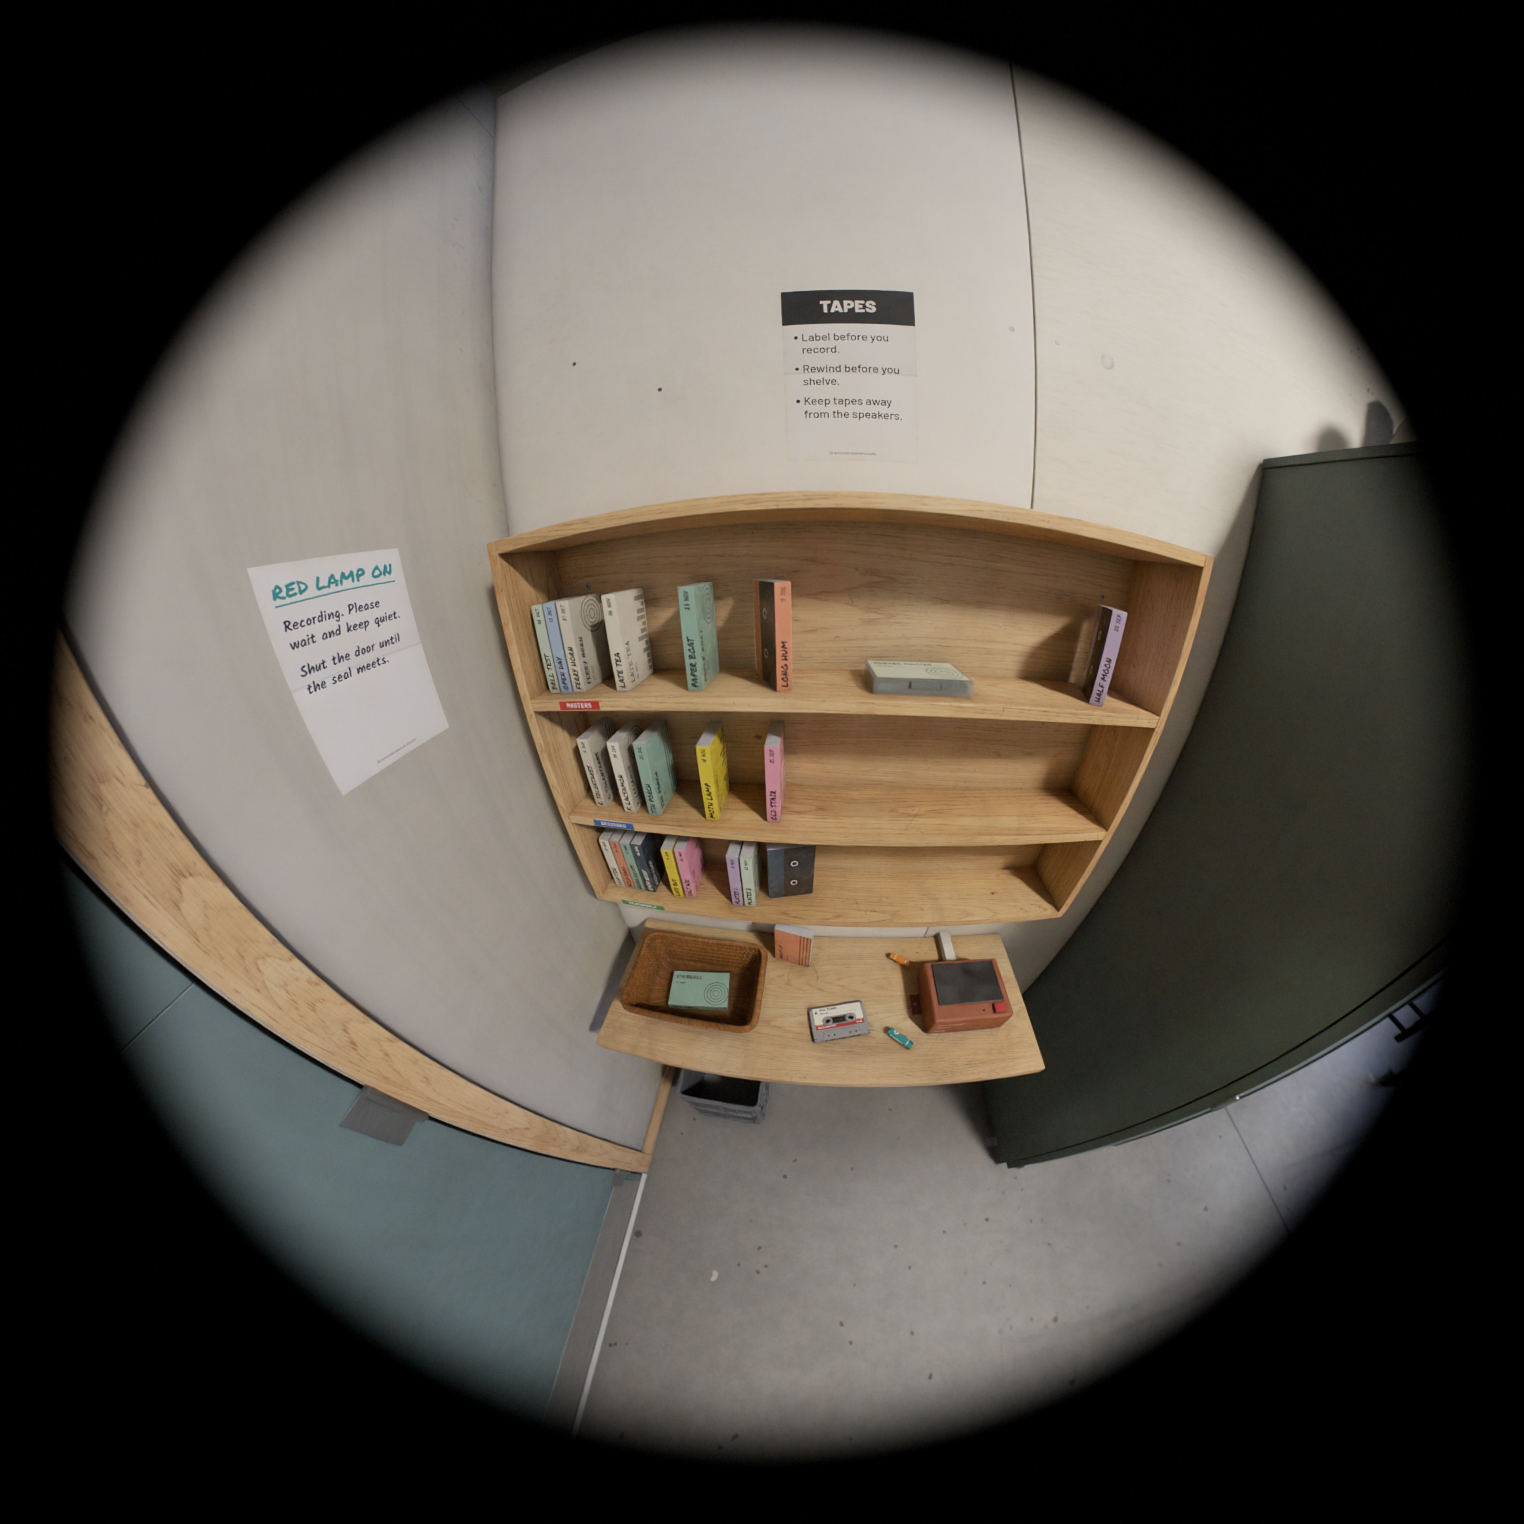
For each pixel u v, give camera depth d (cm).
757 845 54.0
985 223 16.8
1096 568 33.2
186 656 9.2
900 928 68.3
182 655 8.9
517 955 43.7
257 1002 11.1
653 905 54.6
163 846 7.5
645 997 57.2
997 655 40.6
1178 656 26.8
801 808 48.2
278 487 12.8
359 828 23.4
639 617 40.8
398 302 14.9
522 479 37.3
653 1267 45.4
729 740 51.1
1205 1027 27.4
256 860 13.8
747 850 50.4
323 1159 10.9
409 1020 24.6
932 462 32.4
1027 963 72.6
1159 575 27.9
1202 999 29.6
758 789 52.4
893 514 29.0
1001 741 45.8
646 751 42.9
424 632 30.3
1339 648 16.2
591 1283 34.2
